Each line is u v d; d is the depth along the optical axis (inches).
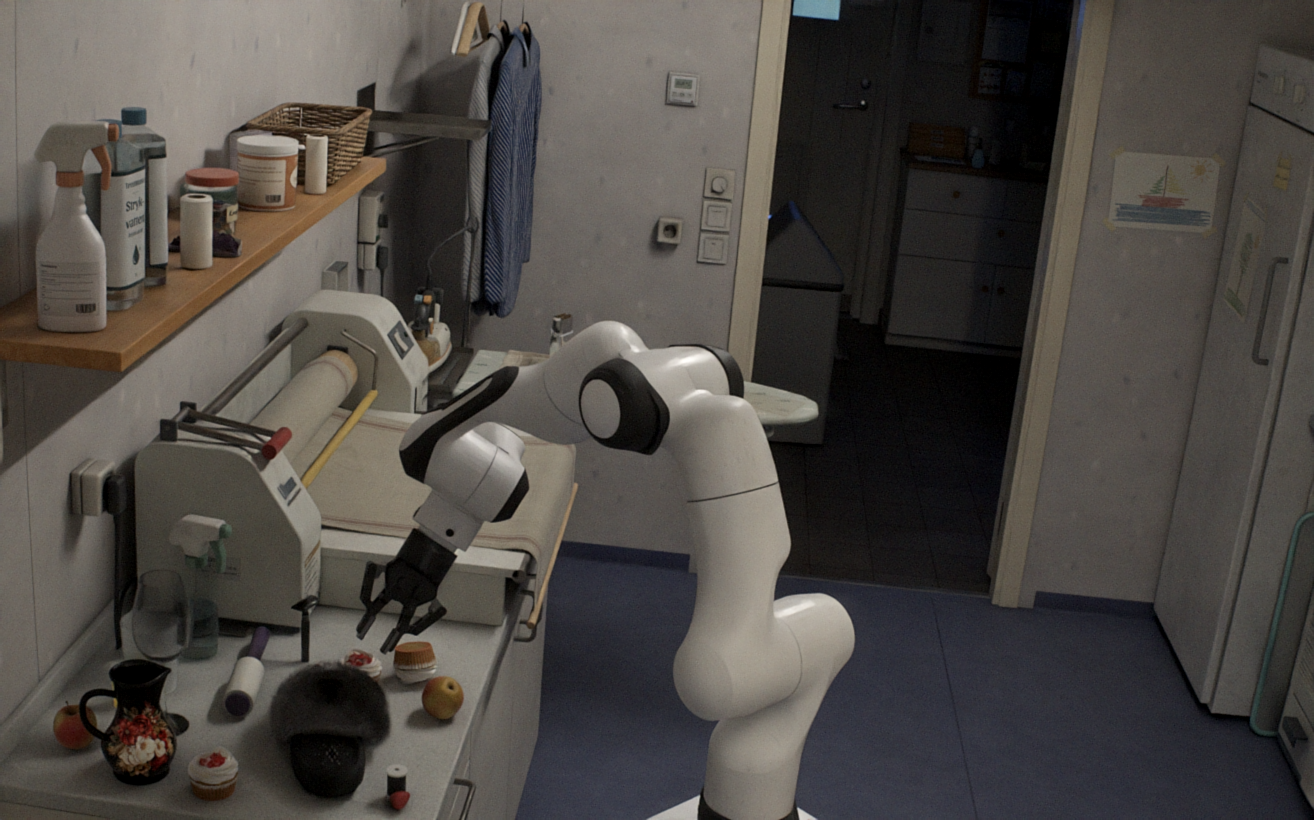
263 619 98.45
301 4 124.83
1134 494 182.88
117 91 89.78
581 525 188.89
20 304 78.47
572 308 180.77
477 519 88.75
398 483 112.61
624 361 72.85
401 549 88.67
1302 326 150.84
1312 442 154.35
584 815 138.95
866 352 285.87
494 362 147.40
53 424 85.96
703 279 178.67
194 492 96.11
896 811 143.74
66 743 82.67
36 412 83.54
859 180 301.11
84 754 83.19
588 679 162.58
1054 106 289.10
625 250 178.27
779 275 226.82
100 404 92.56
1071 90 170.34
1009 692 167.46
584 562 189.76
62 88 82.18
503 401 79.93
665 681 163.62
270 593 97.85
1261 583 159.33
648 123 173.69
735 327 179.63
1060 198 172.97
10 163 77.10
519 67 159.46
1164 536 184.21
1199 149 170.15
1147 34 166.80
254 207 102.17
